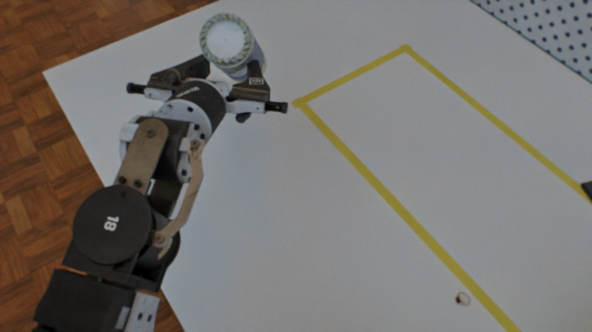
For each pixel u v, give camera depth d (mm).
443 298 668
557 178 785
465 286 678
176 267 696
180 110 462
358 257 705
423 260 702
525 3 950
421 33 998
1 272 1468
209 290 676
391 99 889
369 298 669
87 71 934
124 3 2250
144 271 432
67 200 1619
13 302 1413
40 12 2214
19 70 1989
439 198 763
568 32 902
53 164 1707
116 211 381
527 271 691
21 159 1720
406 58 953
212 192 771
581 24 873
